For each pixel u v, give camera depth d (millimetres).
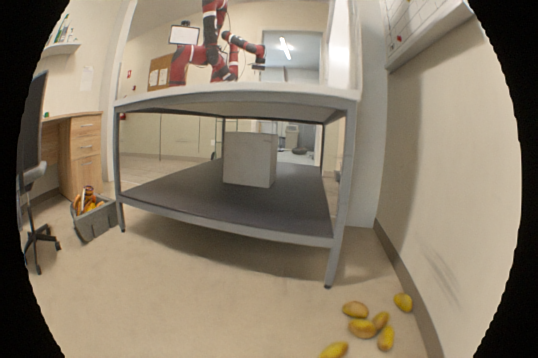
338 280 876
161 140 3692
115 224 1089
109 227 1051
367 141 1335
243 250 1095
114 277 671
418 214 751
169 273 817
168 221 1308
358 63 627
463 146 416
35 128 317
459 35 286
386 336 472
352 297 758
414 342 445
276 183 1491
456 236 428
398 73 988
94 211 890
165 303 642
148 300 627
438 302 437
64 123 1074
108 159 1955
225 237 1210
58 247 597
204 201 1032
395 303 659
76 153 1149
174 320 577
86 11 932
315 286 841
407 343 456
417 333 480
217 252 1048
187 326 568
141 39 3414
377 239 1256
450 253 446
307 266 988
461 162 432
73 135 1079
